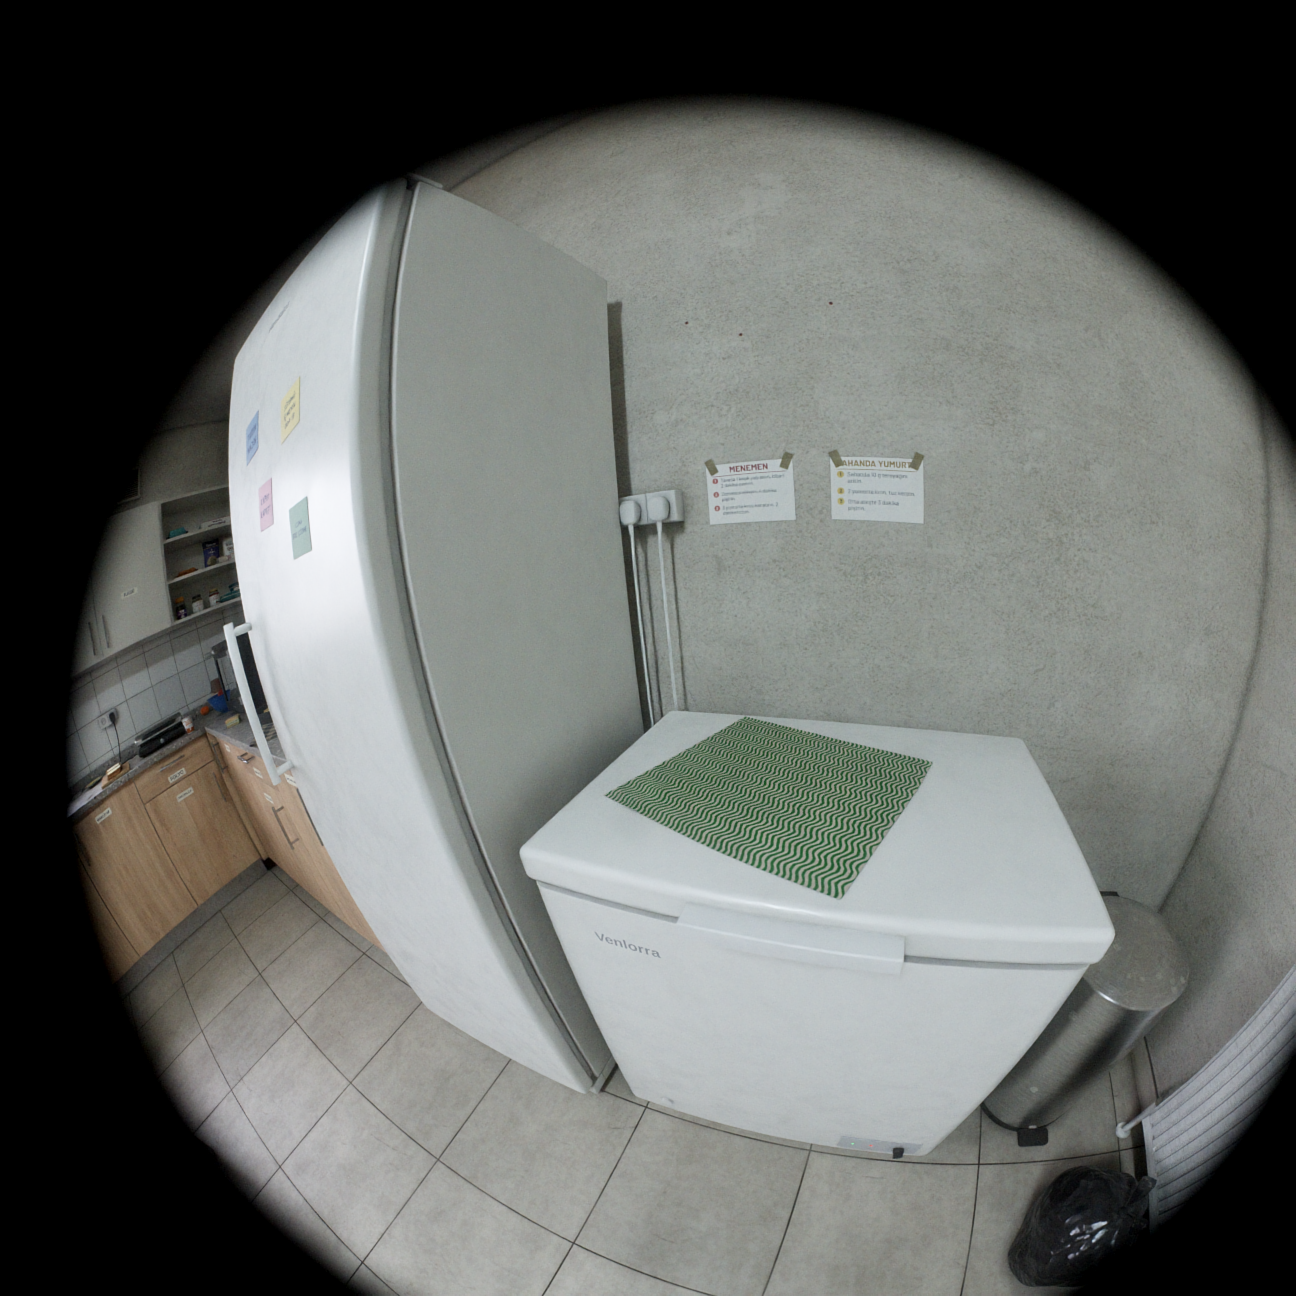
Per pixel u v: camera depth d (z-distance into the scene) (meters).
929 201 0.393
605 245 0.618
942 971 0.437
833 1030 0.540
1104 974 0.541
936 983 0.448
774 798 0.656
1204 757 0.682
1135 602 0.645
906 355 0.608
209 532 1.251
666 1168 0.768
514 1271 0.469
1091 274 0.351
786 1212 0.650
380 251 0.214
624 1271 0.515
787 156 0.402
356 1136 0.680
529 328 0.498
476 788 0.595
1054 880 0.436
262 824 1.382
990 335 0.527
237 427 0.375
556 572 0.711
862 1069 0.570
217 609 1.442
